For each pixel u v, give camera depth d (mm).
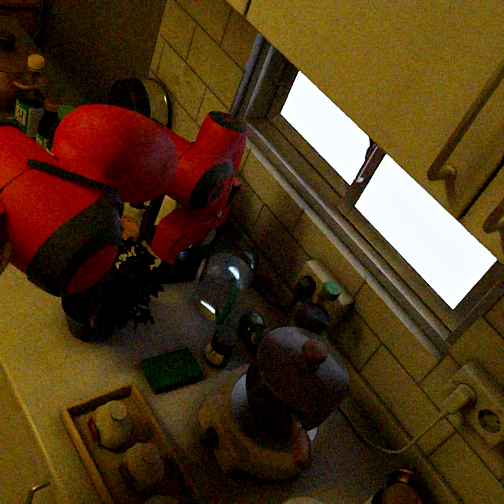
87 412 962
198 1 1318
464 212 580
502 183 538
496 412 910
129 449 906
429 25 560
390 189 1103
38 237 552
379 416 1142
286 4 694
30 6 1890
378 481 1074
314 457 1062
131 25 1550
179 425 1011
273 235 1288
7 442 1153
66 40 1861
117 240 596
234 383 1016
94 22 1699
